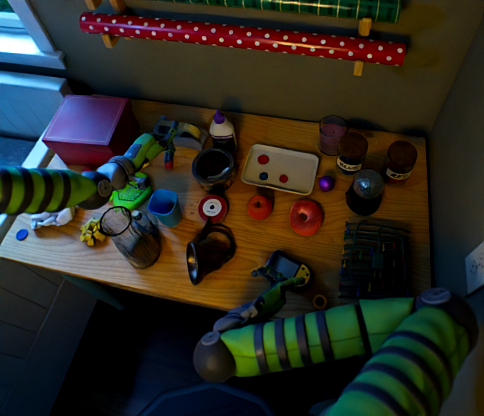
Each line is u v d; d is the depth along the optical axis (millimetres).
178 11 962
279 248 956
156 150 886
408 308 582
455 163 882
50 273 1247
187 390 1172
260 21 943
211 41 885
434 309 547
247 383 1396
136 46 1088
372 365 464
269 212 980
